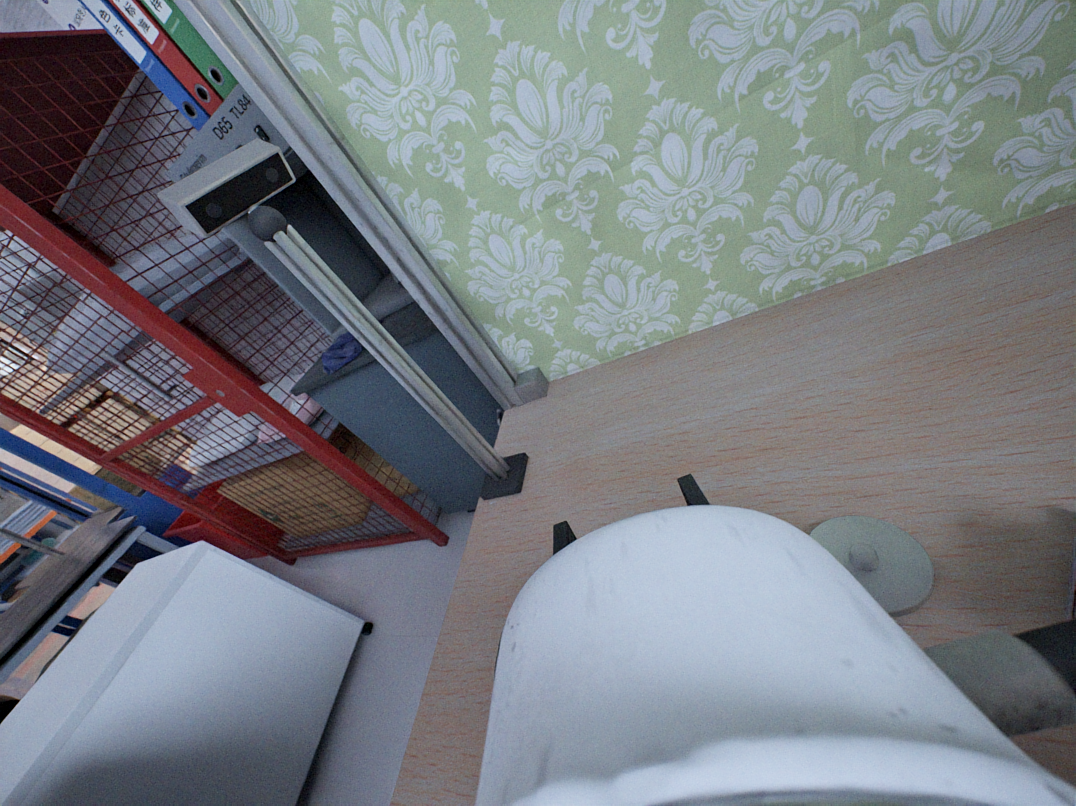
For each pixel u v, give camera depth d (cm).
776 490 34.2
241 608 119.1
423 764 33.6
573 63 36.8
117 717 91.5
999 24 31.4
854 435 34.0
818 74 34.9
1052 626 5.6
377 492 141.6
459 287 54.9
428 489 151.1
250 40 36.1
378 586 168.3
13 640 138.6
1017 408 29.4
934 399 32.7
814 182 40.4
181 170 98.5
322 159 43.0
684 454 41.5
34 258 190.4
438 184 45.9
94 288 94.0
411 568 165.6
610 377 57.0
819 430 35.9
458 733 33.8
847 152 38.3
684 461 41.0
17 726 94.4
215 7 34.7
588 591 7.0
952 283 39.3
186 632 106.6
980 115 35.2
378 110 41.6
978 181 38.4
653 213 44.7
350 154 43.7
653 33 34.6
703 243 46.1
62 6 118.0
